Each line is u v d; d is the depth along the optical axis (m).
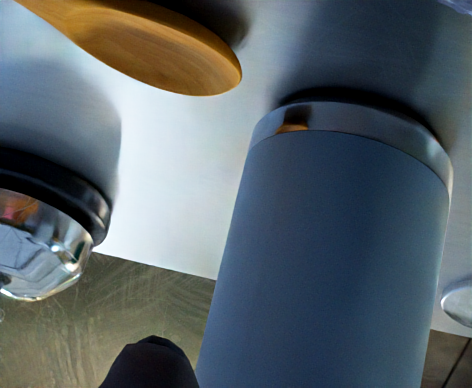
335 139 0.405
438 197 0.415
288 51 0.406
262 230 0.400
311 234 0.391
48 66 0.456
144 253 0.611
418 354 0.397
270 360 0.375
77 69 0.453
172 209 0.551
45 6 0.390
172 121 0.473
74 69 0.454
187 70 0.422
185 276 1.883
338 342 0.376
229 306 0.396
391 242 0.394
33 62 0.456
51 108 0.488
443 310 0.570
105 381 0.155
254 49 0.410
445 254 0.522
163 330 1.847
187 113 0.464
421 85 0.404
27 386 1.810
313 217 0.393
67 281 0.556
